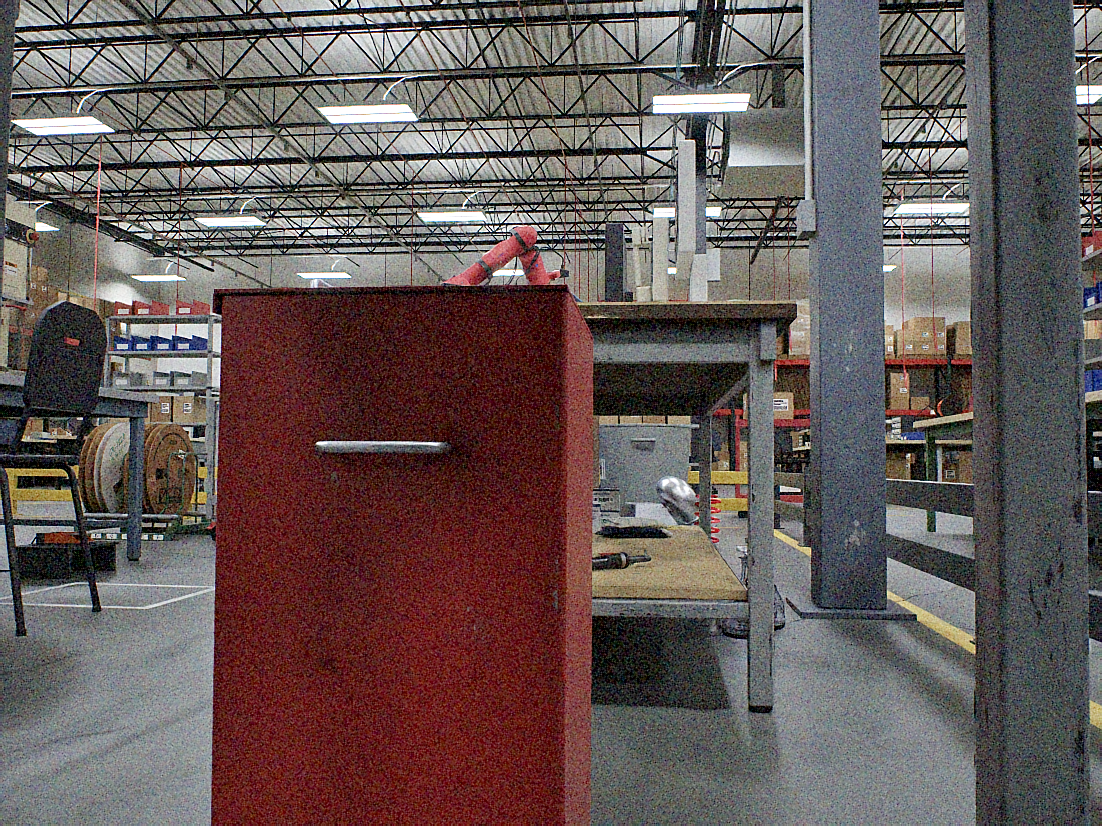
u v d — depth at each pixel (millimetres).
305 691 811
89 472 5646
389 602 807
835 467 3013
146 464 5637
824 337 3038
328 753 806
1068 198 504
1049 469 498
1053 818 488
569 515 822
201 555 4724
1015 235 506
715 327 1860
